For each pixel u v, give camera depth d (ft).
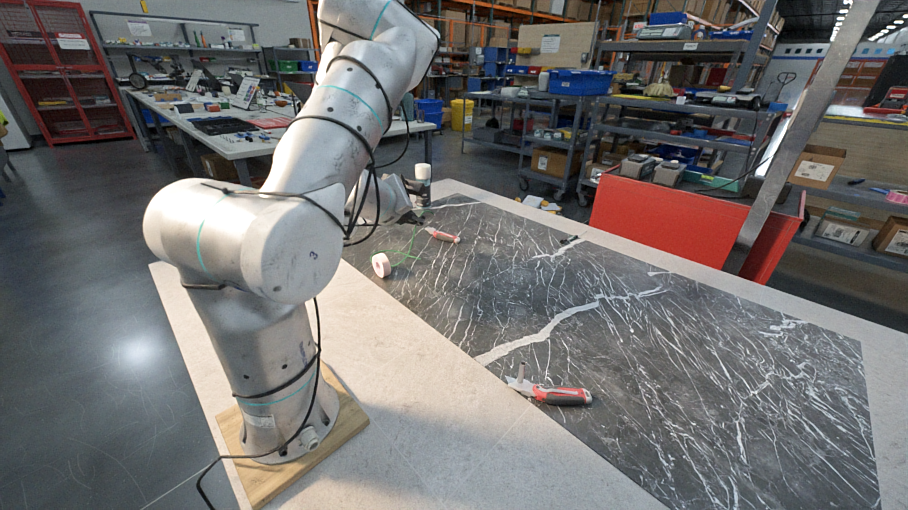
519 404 2.106
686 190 4.391
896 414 2.111
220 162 10.713
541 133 11.805
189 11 20.031
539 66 15.793
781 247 3.770
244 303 1.377
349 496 1.643
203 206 1.180
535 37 15.482
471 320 2.763
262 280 1.080
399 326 2.690
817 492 1.704
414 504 1.620
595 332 2.676
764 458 1.846
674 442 1.911
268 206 1.137
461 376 2.281
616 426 1.987
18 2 14.429
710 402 2.145
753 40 8.487
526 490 1.685
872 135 9.931
